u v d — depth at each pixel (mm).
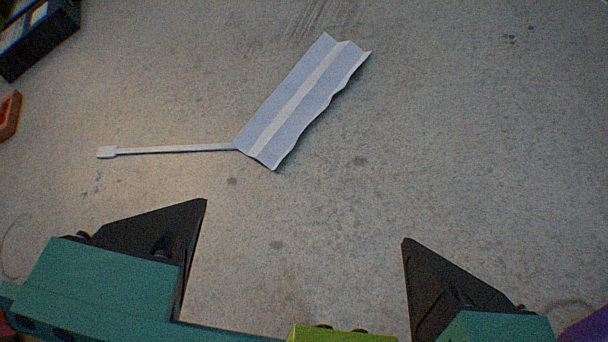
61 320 92
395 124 280
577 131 236
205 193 300
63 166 366
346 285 240
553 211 220
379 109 290
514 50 280
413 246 184
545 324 132
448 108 274
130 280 110
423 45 306
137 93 379
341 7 351
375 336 102
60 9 453
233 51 364
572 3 284
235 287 259
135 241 129
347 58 314
